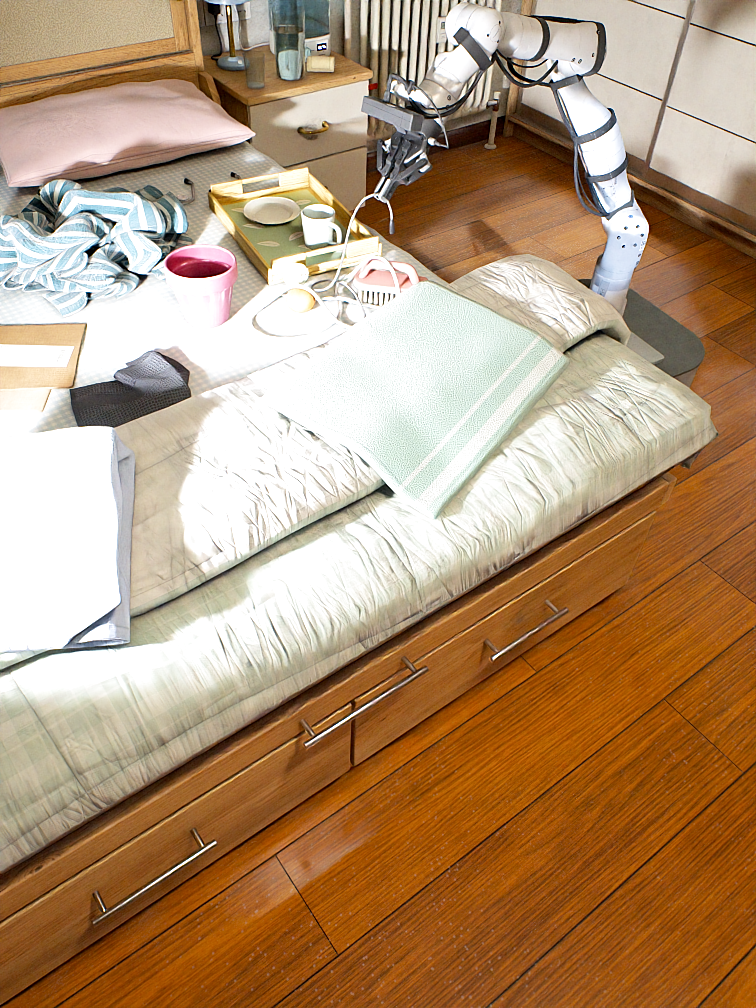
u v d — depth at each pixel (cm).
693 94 289.9
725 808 153.0
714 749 161.4
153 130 208.1
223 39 270.2
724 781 156.8
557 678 171.6
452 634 140.6
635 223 182.7
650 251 300.9
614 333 160.2
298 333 164.9
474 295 152.0
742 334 264.7
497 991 130.5
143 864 122.5
